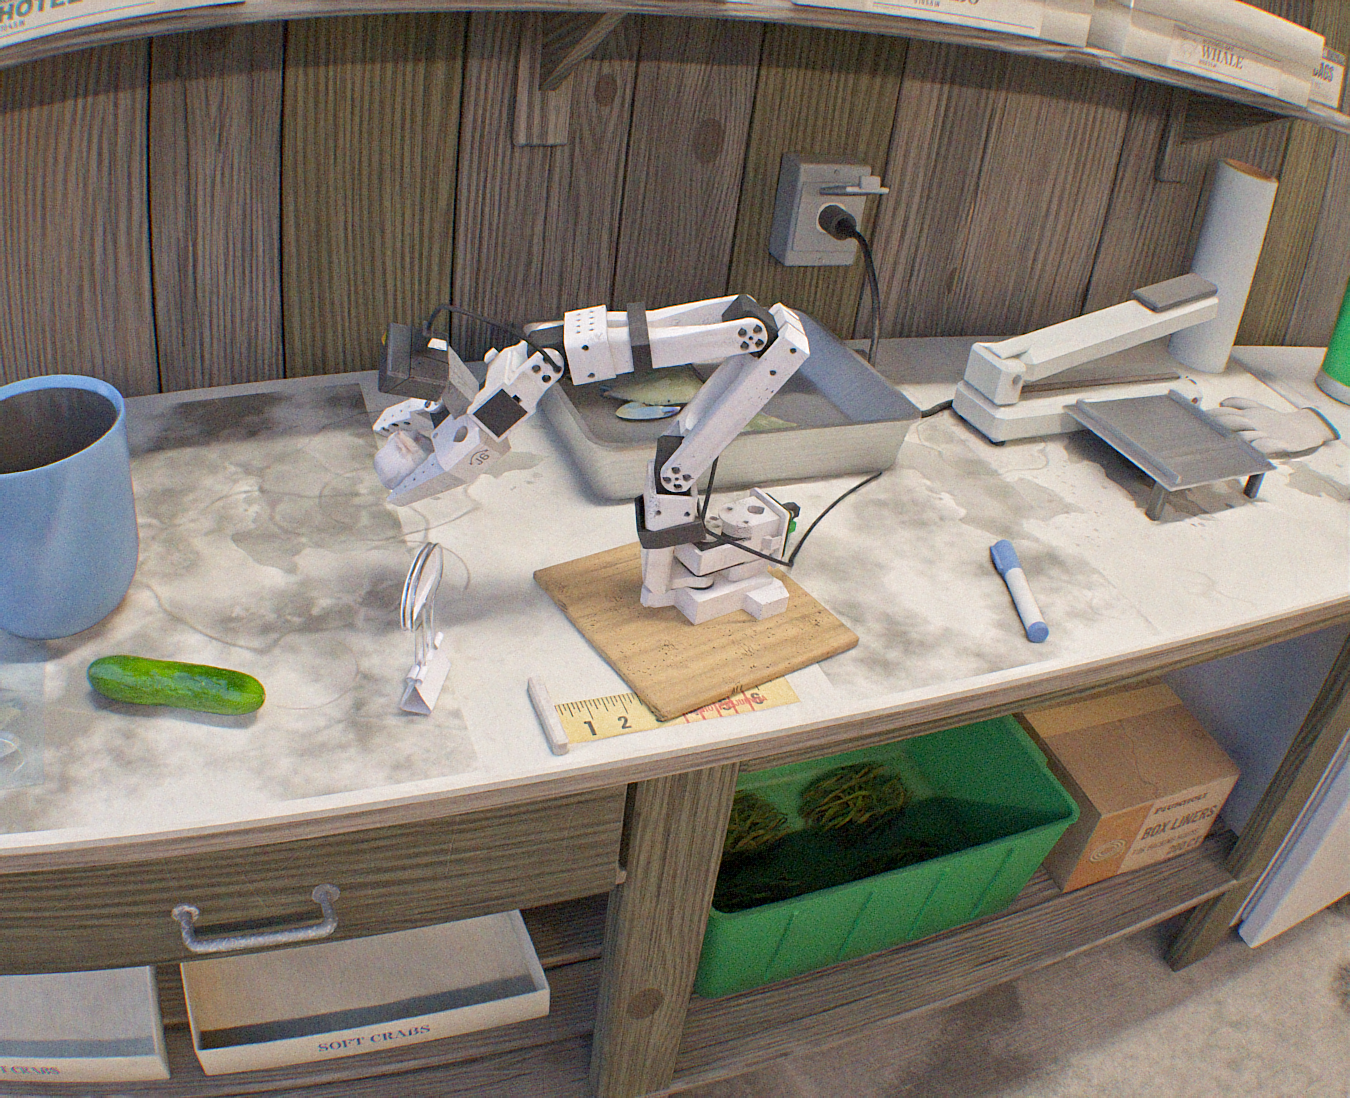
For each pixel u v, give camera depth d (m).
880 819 1.562
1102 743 1.535
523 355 0.789
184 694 0.723
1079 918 1.469
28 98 0.875
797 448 1.067
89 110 0.917
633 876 0.943
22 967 0.720
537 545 0.959
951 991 1.354
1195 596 1.021
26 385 0.775
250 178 1.035
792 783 1.626
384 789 0.714
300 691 0.777
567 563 0.924
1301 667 1.555
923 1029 1.570
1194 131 1.382
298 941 0.812
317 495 0.980
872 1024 1.304
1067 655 0.922
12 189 0.922
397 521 0.962
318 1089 1.126
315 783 0.709
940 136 1.305
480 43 1.047
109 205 0.985
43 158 0.921
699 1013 1.294
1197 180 1.490
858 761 1.675
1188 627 0.977
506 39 1.055
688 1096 1.441
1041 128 1.348
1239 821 1.696
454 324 1.218
